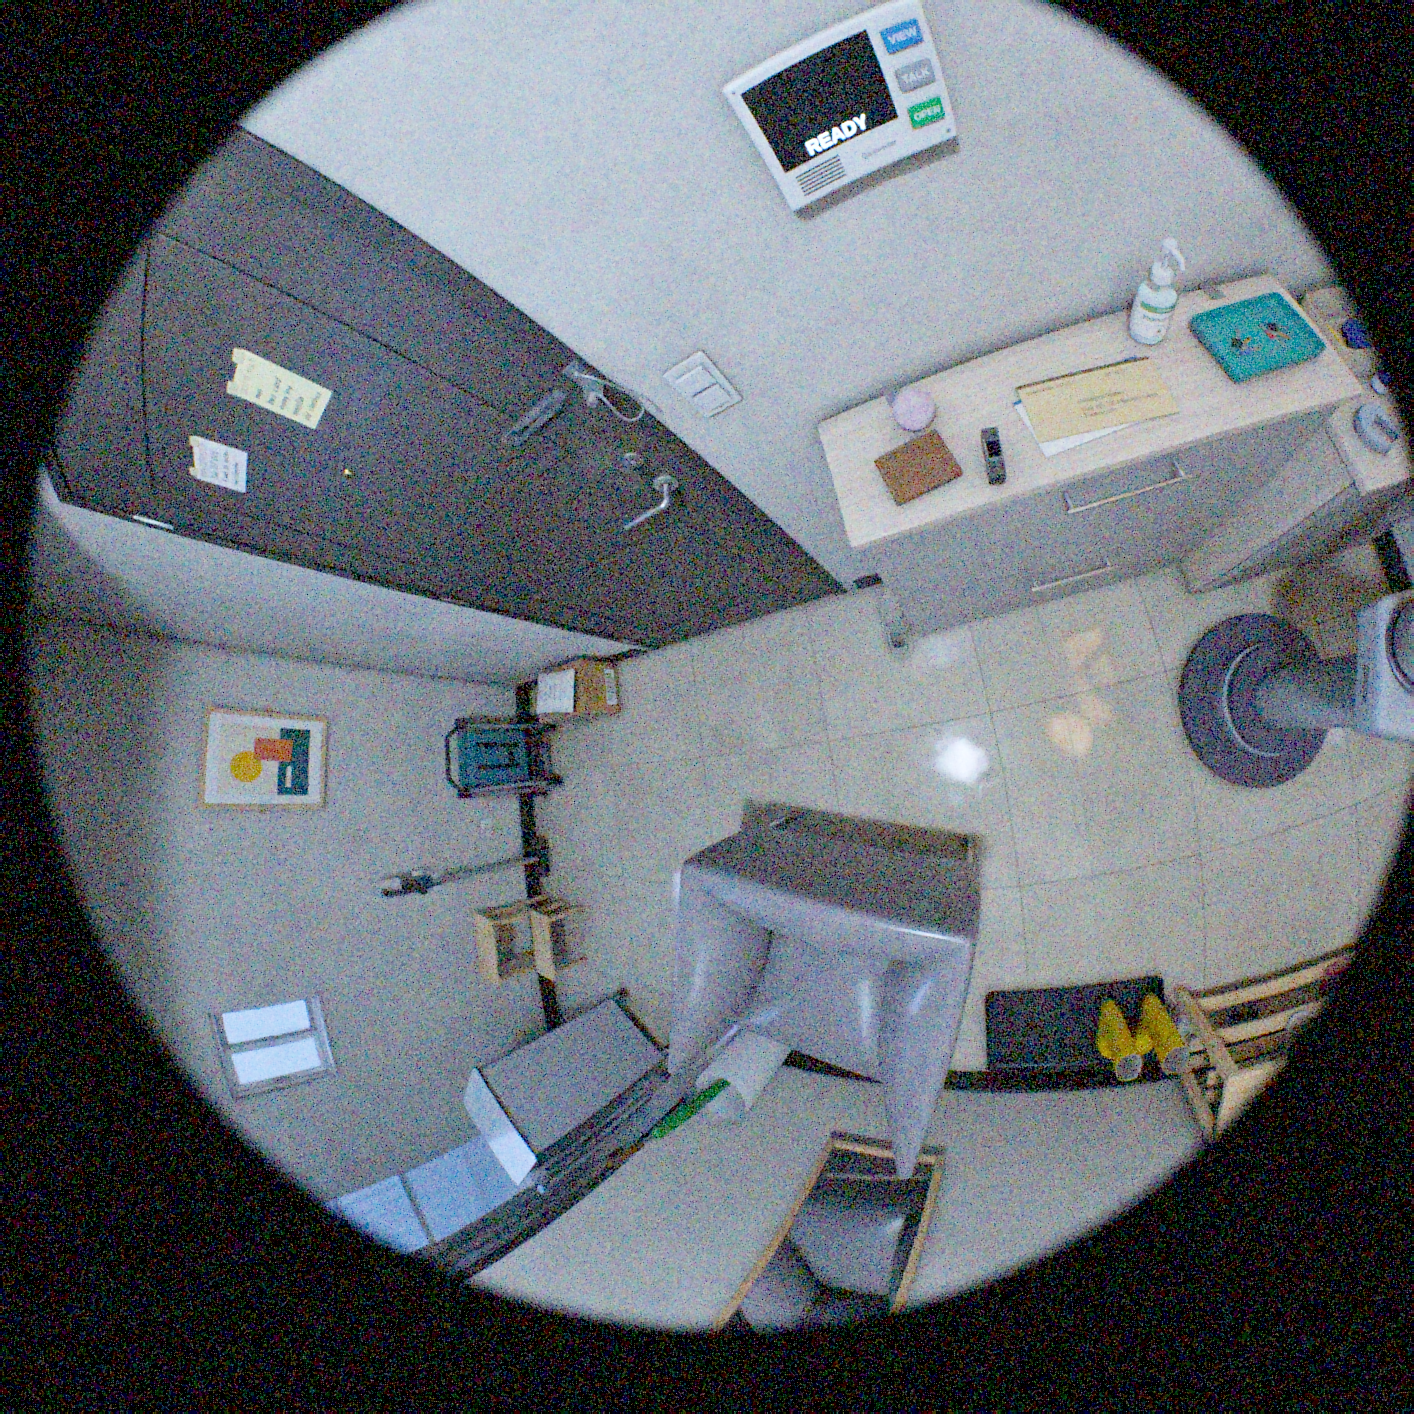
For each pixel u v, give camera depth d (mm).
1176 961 752
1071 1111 653
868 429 649
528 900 2130
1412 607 200
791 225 377
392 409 522
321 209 231
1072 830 1047
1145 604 1041
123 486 398
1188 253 320
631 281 427
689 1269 420
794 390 638
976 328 518
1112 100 177
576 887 2117
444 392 519
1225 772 791
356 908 1413
